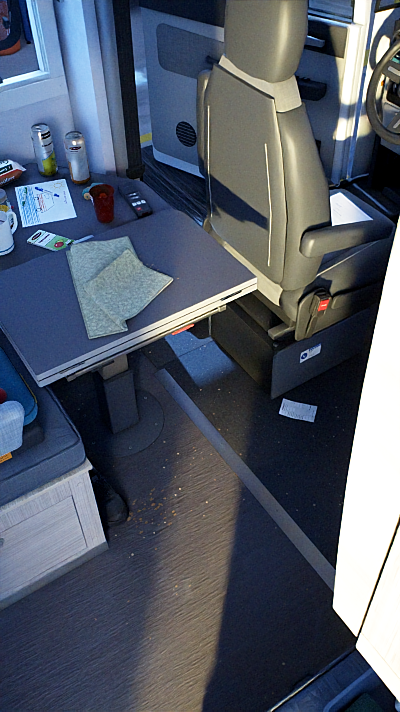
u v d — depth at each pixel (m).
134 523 2.020
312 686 1.214
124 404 2.169
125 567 1.922
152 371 2.450
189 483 2.113
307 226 1.829
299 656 1.740
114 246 1.726
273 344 2.193
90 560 1.940
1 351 1.673
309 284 2.020
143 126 3.743
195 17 2.745
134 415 2.233
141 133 3.688
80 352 1.469
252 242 1.987
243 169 1.844
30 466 1.567
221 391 2.370
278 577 1.890
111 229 1.819
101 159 2.061
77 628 1.804
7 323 1.540
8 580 1.778
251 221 1.936
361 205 2.280
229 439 2.224
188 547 1.961
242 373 2.427
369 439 0.196
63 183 1.985
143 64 4.319
